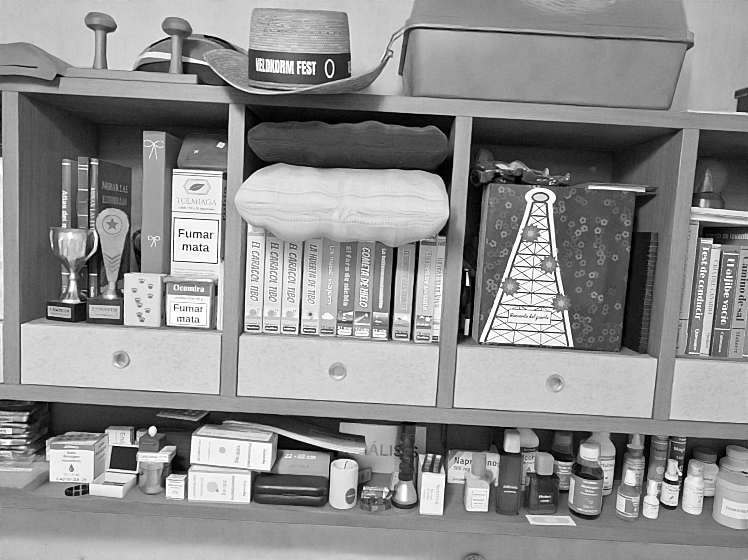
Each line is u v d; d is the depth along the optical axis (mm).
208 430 1035
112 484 1045
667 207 933
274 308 961
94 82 893
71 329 933
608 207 939
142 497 1018
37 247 970
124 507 1001
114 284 985
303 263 984
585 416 941
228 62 940
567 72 876
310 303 960
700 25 1140
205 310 962
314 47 814
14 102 897
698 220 960
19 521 1246
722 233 1054
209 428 1045
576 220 940
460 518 1006
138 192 1171
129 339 934
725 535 1001
